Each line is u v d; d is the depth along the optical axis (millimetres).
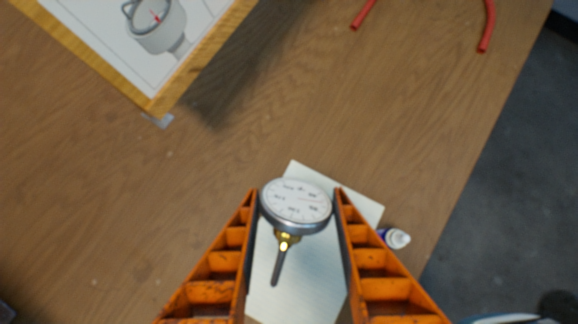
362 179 509
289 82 552
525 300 1285
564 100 1534
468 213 1375
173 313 119
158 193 495
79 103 532
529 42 587
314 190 189
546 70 1577
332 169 512
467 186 1407
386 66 565
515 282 1303
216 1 324
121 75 277
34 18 213
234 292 120
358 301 118
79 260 466
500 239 1348
